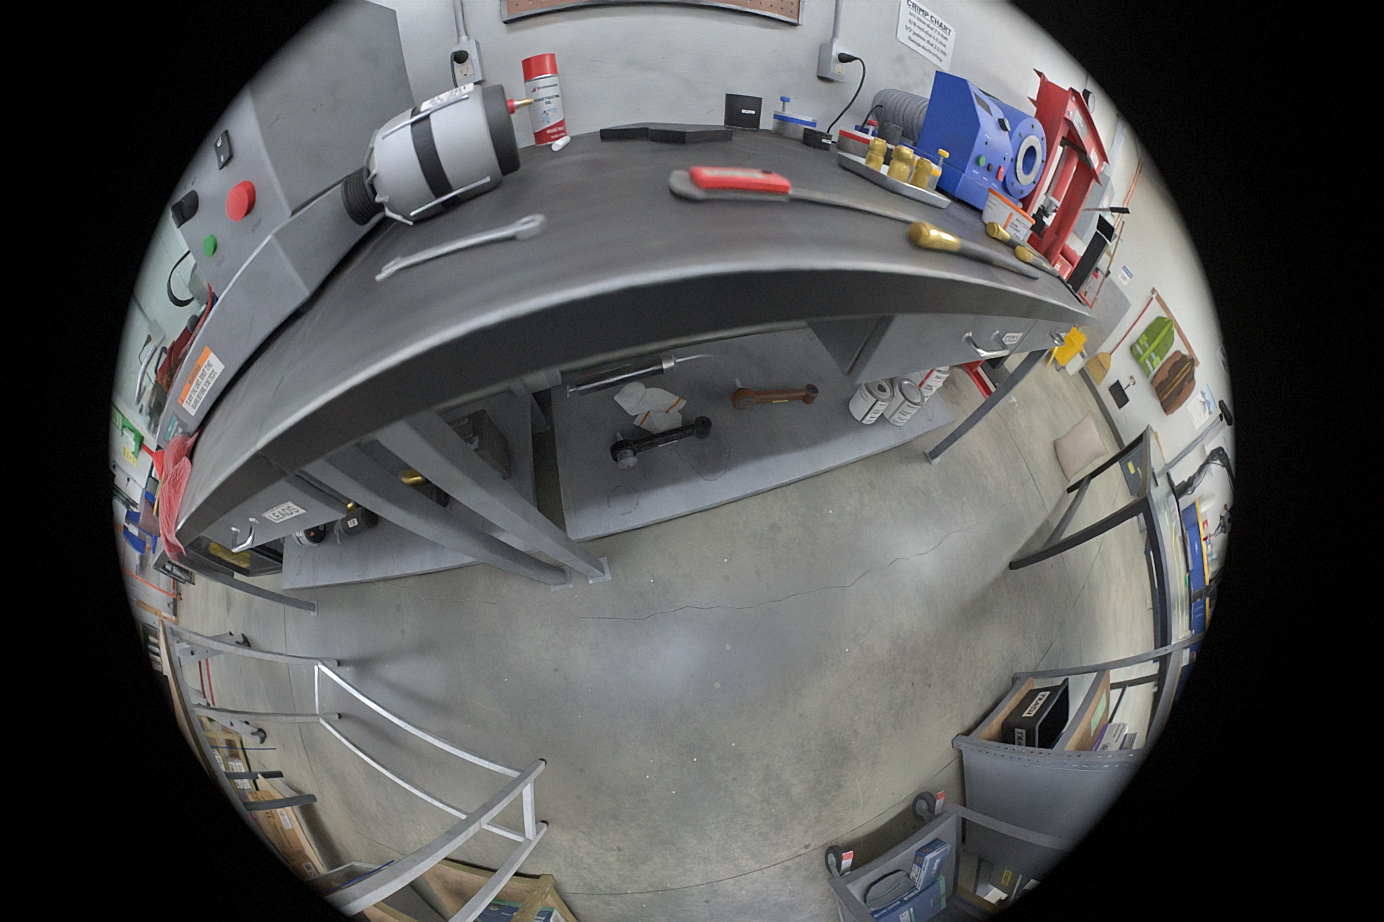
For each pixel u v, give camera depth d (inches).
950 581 32.89
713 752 25.53
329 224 5.76
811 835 17.74
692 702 28.67
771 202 6.52
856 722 25.69
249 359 6.03
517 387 37.12
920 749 21.72
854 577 34.68
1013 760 9.52
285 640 23.75
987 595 30.84
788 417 36.44
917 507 38.59
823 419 36.32
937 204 9.70
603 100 15.26
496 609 33.22
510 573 35.49
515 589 34.57
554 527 21.47
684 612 33.71
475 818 10.26
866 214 6.89
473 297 4.55
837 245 5.38
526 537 18.21
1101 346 44.00
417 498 12.98
